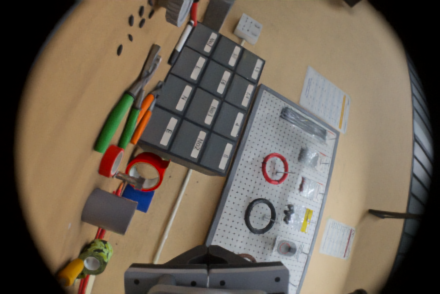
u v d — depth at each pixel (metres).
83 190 0.231
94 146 0.215
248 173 0.886
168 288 0.071
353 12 1.420
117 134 0.288
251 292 0.074
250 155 0.870
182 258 0.127
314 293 0.949
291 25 1.105
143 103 0.344
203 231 0.789
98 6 0.107
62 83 0.112
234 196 0.821
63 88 0.115
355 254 1.085
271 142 0.916
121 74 0.204
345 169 1.117
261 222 0.851
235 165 0.836
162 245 0.720
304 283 0.932
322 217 1.014
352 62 1.281
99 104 0.183
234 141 0.515
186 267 0.093
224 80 0.520
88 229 0.321
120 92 0.226
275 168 0.908
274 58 1.022
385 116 1.357
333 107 1.137
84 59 0.124
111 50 0.157
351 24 1.365
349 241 1.073
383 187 1.249
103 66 0.157
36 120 0.099
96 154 0.232
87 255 0.309
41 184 0.129
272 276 0.090
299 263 0.898
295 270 0.886
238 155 0.846
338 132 1.083
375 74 1.382
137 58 0.229
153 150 0.504
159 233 0.730
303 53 1.107
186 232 0.765
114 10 0.129
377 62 1.427
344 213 1.078
